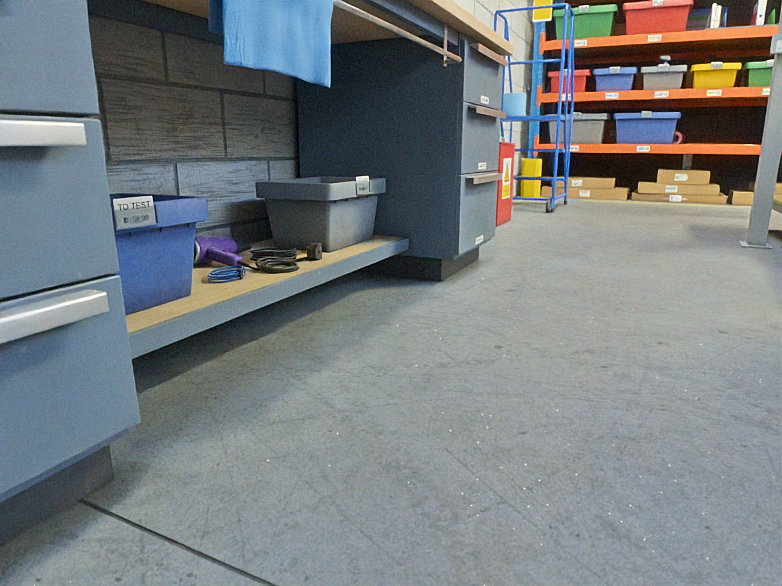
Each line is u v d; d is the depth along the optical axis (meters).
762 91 4.548
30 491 0.669
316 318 1.552
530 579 0.601
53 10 0.565
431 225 1.937
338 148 2.031
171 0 1.353
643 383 1.113
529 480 0.786
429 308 1.650
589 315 1.578
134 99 1.459
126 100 1.437
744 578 0.595
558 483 0.778
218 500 0.739
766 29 4.433
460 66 1.761
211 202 1.766
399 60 1.845
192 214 1.113
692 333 1.419
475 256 2.346
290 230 1.723
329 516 0.708
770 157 2.606
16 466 0.584
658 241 2.883
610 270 2.175
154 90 1.514
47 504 0.692
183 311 1.074
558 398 1.048
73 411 0.641
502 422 0.956
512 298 1.761
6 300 0.563
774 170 2.611
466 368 1.195
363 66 1.908
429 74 1.810
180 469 0.812
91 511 0.713
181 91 1.602
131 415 0.720
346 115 1.983
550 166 6.529
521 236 3.040
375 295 1.799
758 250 2.628
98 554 0.635
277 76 1.992
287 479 0.789
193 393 1.069
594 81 6.256
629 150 5.127
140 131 1.489
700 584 0.589
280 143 2.056
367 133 1.963
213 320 1.117
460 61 1.615
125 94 1.432
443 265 1.984
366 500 0.741
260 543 0.658
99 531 0.674
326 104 2.009
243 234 1.926
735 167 5.833
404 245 1.959
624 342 1.354
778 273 2.125
